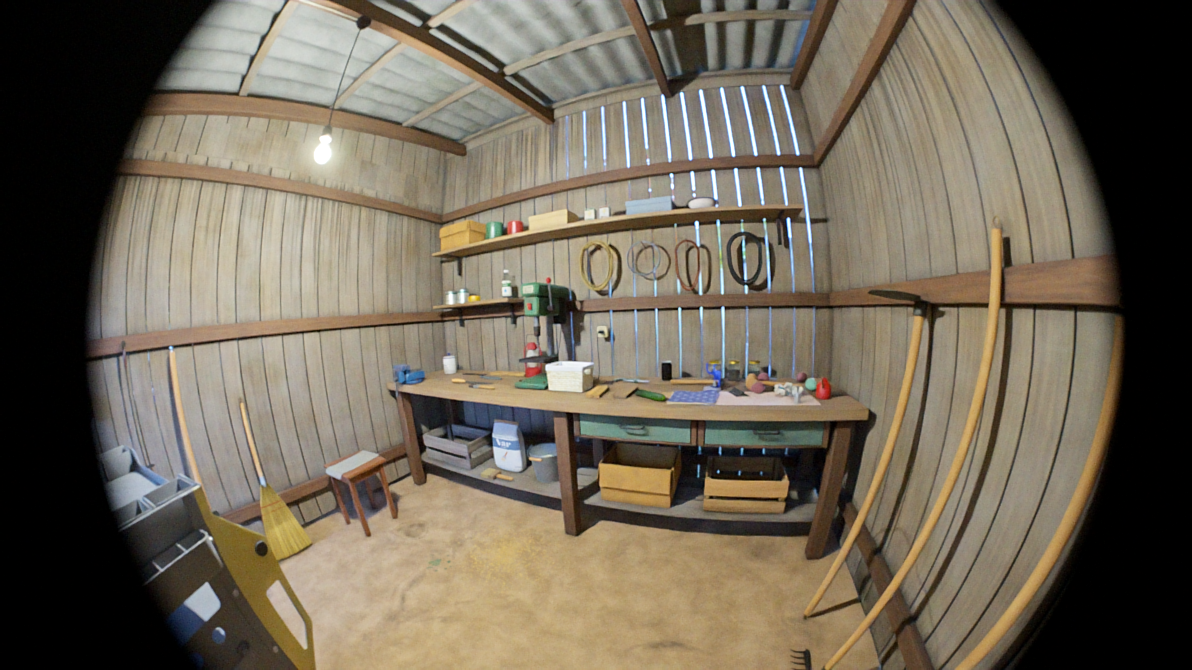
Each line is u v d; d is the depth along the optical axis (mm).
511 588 1243
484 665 787
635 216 1783
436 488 2159
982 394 386
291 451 1349
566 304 2233
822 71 1102
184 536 162
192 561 145
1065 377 181
